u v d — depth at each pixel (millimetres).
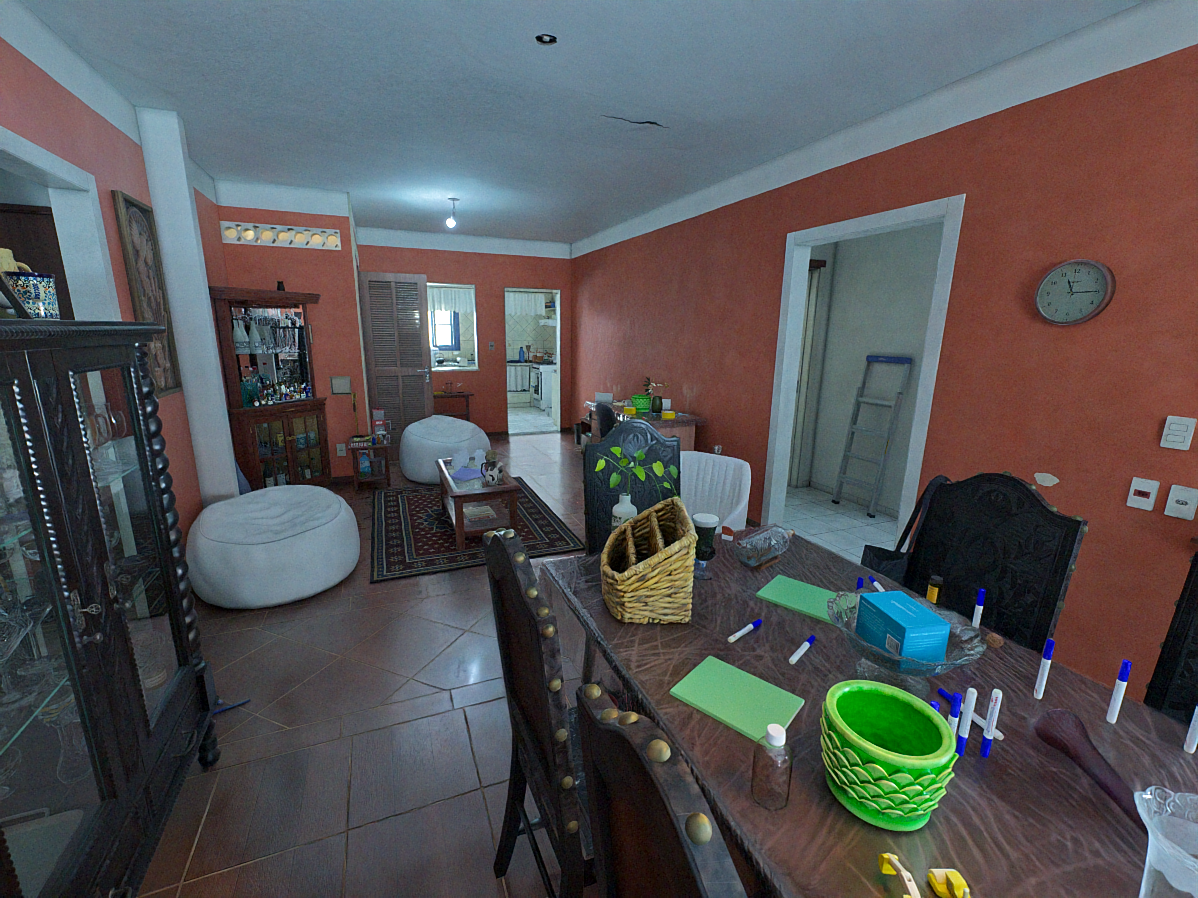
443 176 4248
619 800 629
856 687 945
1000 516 1605
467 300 7190
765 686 1151
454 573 3358
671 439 2199
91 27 2171
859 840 815
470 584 3216
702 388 4718
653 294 5407
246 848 1577
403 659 2482
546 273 7425
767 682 1179
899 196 2845
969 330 2564
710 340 4550
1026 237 2313
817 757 973
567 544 3816
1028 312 2327
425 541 3840
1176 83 1855
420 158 3803
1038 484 2343
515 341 10656
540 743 1181
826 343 5001
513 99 2803
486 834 1630
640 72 2491
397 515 4362
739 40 2206
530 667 1121
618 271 6125
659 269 5257
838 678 1196
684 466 2960
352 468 5301
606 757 648
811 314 4903
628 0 1948
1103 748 1003
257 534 2954
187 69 2519
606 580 1461
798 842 810
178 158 3067
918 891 741
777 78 2533
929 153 2678
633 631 1372
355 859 1548
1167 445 1940
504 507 4162
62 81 2232
